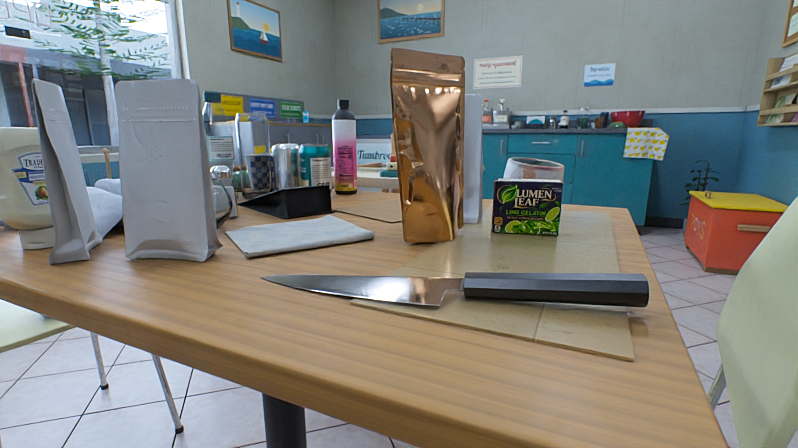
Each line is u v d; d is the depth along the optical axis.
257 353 0.259
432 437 0.207
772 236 0.531
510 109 4.299
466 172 0.619
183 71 3.305
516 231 0.554
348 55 4.984
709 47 3.488
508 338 0.277
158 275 0.403
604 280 0.304
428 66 0.496
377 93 4.920
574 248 0.486
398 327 0.294
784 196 2.645
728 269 2.586
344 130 0.905
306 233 0.551
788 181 2.612
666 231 3.749
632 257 0.457
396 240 0.534
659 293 0.354
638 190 3.484
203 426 1.257
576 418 0.199
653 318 0.306
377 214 0.696
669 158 3.777
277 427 0.740
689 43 3.542
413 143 0.488
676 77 3.631
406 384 0.227
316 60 4.728
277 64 4.167
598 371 0.238
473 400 0.213
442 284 0.344
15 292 0.386
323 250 0.489
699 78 3.561
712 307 2.104
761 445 0.367
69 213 0.447
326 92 4.961
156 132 0.429
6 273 0.410
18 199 0.471
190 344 0.280
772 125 2.699
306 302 0.338
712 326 1.896
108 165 0.817
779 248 0.490
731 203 2.594
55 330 0.919
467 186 0.623
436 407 0.207
